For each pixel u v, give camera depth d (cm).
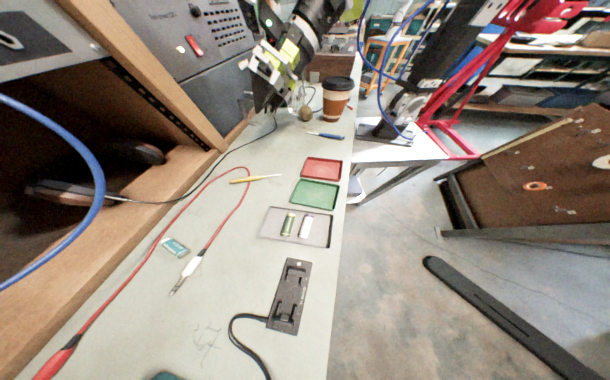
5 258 18.3
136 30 16.0
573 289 79.7
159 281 18.3
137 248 20.7
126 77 17.5
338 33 108.3
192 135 27.5
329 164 30.5
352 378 61.7
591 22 204.0
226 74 29.0
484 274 84.1
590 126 54.9
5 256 18.4
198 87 24.2
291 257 19.9
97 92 20.9
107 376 13.8
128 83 16.7
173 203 24.6
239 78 32.8
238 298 17.3
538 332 66.3
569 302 76.3
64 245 10.1
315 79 57.1
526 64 248.5
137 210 22.3
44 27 11.3
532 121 182.9
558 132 62.4
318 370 13.9
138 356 14.5
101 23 13.1
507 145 77.2
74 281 16.8
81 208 22.5
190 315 16.4
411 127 53.2
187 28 20.7
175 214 23.9
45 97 23.6
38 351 14.6
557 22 51.0
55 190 17.1
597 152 52.1
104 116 26.7
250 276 18.6
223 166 30.5
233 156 32.4
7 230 20.5
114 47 14.3
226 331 15.6
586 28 207.1
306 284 17.7
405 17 223.4
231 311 16.6
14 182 22.9
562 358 61.5
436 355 65.4
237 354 14.6
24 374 13.9
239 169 30.0
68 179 25.6
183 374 13.8
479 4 20.7
